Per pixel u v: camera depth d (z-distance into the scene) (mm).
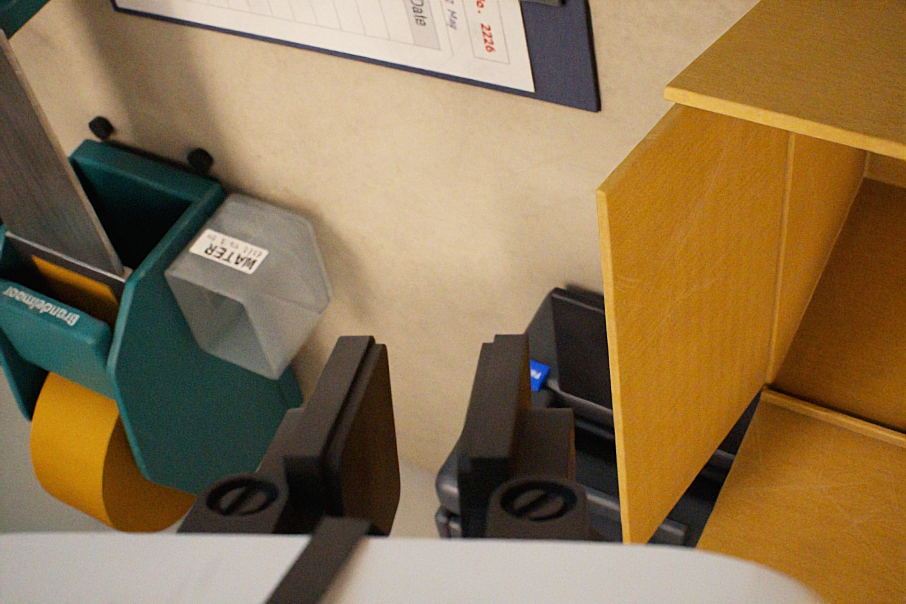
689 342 362
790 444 443
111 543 117
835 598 408
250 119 736
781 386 455
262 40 661
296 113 706
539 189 649
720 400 416
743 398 439
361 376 177
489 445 154
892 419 439
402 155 687
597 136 593
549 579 108
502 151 639
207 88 732
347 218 769
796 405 446
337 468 157
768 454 442
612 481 610
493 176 660
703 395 397
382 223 753
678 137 289
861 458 434
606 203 273
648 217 296
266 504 151
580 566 110
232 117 744
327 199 763
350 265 813
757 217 363
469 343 815
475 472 153
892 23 268
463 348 824
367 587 108
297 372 994
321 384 173
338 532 115
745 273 377
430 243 743
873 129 218
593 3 527
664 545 585
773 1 277
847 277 483
